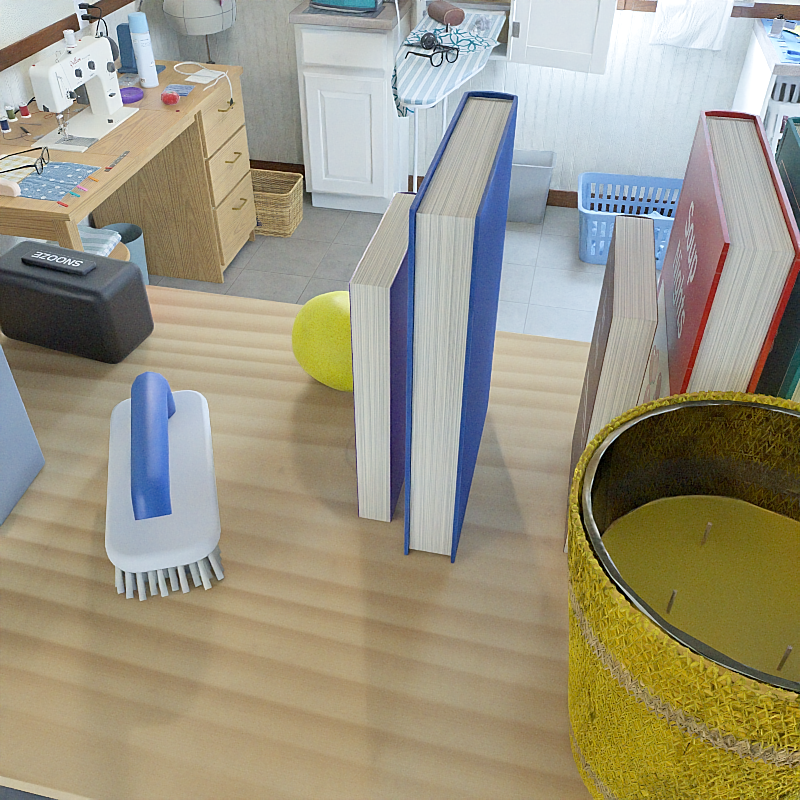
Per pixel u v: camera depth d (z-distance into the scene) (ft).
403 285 1.459
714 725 0.874
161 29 12.021
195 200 10.252
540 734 1.354
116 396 2.038
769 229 1.136
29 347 2.198
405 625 1.518
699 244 1.272
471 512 1.740
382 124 11.391
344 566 1.625
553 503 1.762
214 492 1.609
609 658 0.960
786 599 1.078
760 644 1.024
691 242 1.351
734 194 1.223
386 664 1.454
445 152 1.340
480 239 1.183
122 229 10.706
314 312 1.954
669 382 1.367
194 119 9.552
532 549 1.662
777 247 1.096
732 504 1.211
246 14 12.063
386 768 1.308
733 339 1.186
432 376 1.354
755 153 1.344
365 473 1.638
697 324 1.191
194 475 1.638
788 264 1.096
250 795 1.273
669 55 11.146
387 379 1.470
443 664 1.455
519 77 11.768
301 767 1.308
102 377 2.098
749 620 1.052
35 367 2.129
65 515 1.727
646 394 1.625
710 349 1.205
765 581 1.101
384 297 1.358
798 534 1.166
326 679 1.431
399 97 8.367
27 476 1.775
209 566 1.609
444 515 1.563
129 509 1.565
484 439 1.921
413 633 1.505
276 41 12.218
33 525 1.705
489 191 1.218
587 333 10.125
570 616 1.096
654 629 0.849
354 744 1.339
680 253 1.450
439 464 1.480
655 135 11.860
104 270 2.070
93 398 2.031
